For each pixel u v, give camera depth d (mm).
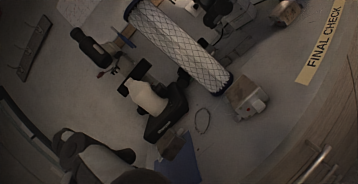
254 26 325
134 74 401
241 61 267
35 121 524
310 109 94
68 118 548
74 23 512
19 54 480
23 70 472
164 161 211
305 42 143
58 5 491
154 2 534
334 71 95
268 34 242
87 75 543
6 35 454
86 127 564
